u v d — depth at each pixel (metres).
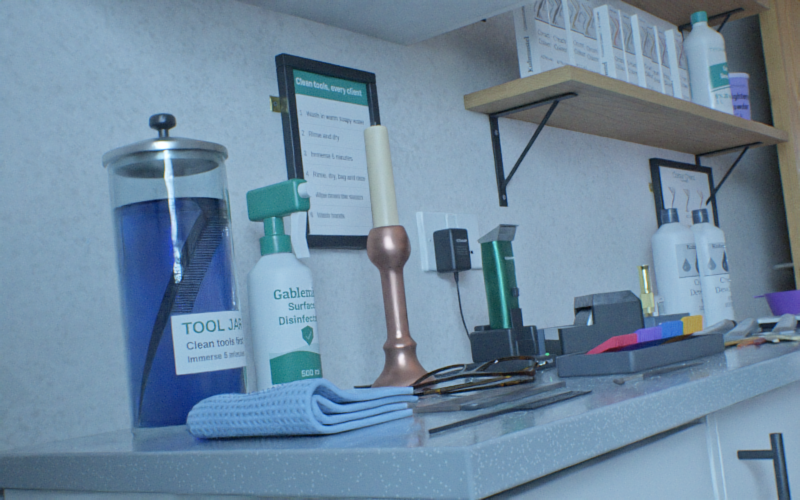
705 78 1.974
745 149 2.200
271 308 0.991
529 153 1.661
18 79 0.917
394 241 1.041
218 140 1.106
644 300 1.565
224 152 0.881
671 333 1.063
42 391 0.895
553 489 0.661
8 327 0.877
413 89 1.418
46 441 0.892
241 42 1.155
